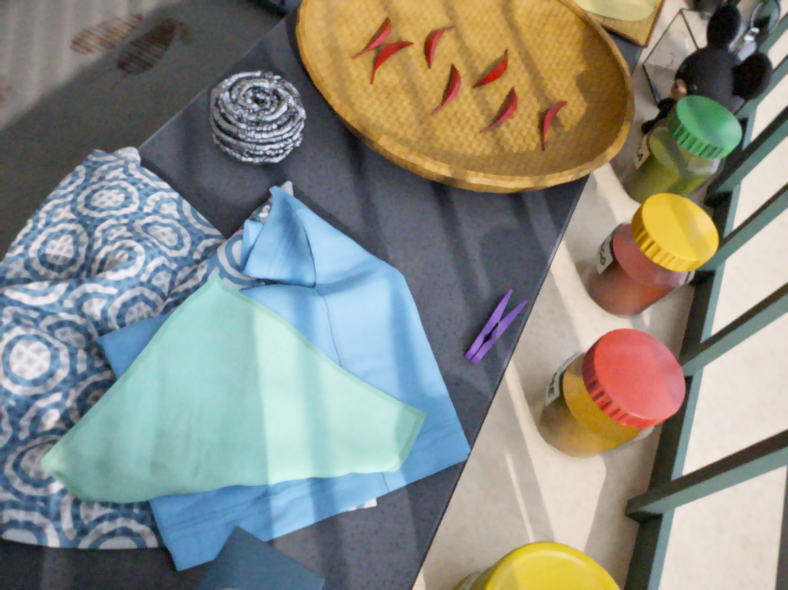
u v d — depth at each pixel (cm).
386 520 41.0
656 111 70.3
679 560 43.8
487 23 71.2
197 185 51.6
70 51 176.8
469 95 64.0
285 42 62.9
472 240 54.8
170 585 36.5
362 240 52.3
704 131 54.3
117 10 189.3
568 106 66.6
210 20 195.9
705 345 46.1
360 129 53.3
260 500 39.5
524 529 42.6
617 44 75.5
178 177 51.6
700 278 56.3
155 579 36.5
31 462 36.4
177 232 47.2
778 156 70.8
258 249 47.0
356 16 66.7
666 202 48.6
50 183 153.2
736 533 45.8
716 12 59.8
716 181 63.0
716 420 50.6
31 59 172.2
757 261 61.2
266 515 39.1
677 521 45.3
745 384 53.1
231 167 53.3
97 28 183.7
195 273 44.9
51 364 37.7
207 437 39.6
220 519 38.4
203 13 196.9
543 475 44.9
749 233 50.8
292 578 20.8
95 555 36.4
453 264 53.0
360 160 56.9
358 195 54.7
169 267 44.8
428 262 52.6
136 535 37.1
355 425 43.1
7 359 37.0
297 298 44.6
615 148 58.8
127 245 43.1
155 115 171.4
